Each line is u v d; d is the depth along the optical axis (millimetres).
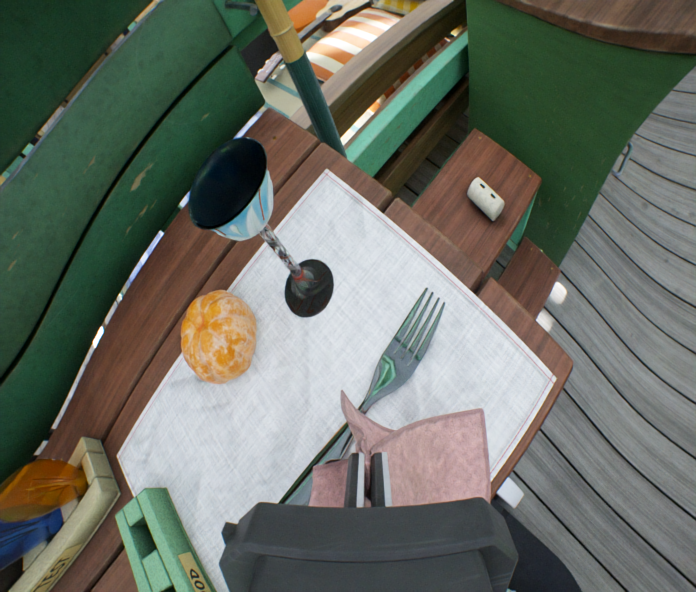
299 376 283
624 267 951
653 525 714
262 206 179
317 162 346
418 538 100
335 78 662
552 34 443
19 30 175
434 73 694
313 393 275
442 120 1024
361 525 109
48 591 283
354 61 666
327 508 118
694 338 813
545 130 641
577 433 866
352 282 294
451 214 701
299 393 278
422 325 267
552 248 924
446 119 1039
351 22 947
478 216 683
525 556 677
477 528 99
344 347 280
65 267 299
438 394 248
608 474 784
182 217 381
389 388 254
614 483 770
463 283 269
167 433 301
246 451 275
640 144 1055
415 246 288
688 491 716
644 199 992
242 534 107
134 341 349
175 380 316
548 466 871
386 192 313
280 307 306
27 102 193
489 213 648
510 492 735
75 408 356
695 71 1084
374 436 228
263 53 1627
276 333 300
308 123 638
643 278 914
